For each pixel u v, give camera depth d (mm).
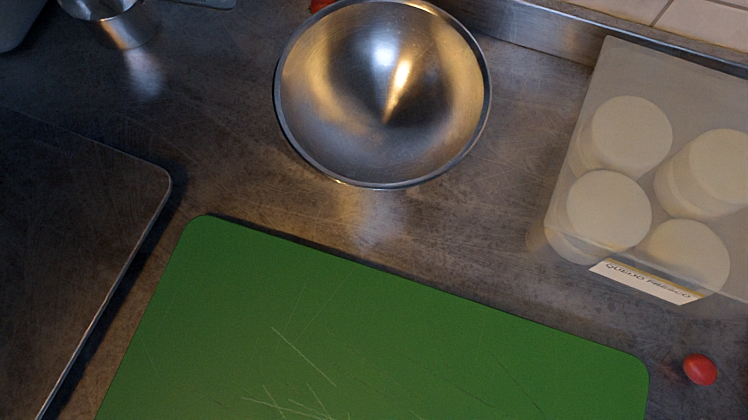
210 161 495
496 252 470
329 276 446
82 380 434
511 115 513
